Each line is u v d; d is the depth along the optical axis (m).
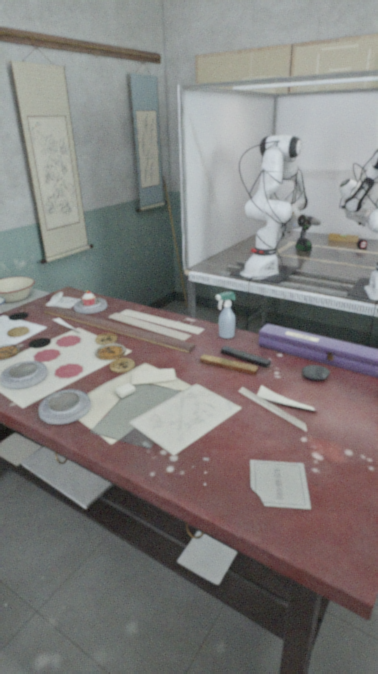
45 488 1.914
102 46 2.950
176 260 4.272
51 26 2.618
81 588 1.720
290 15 2.911
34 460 2.047
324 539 0.996
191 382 1.608
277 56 3.002
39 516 2.042
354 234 3.118
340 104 2.844
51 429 1.380
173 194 3.989
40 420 1.423
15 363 1.768
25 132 2.566
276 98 3.028
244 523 1.041
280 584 1.494
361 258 2.653
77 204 3.025
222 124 2.534
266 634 1.550
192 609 1.636
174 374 1.650
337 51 2.795
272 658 1.481
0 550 1.883
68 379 1.647
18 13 2.431
